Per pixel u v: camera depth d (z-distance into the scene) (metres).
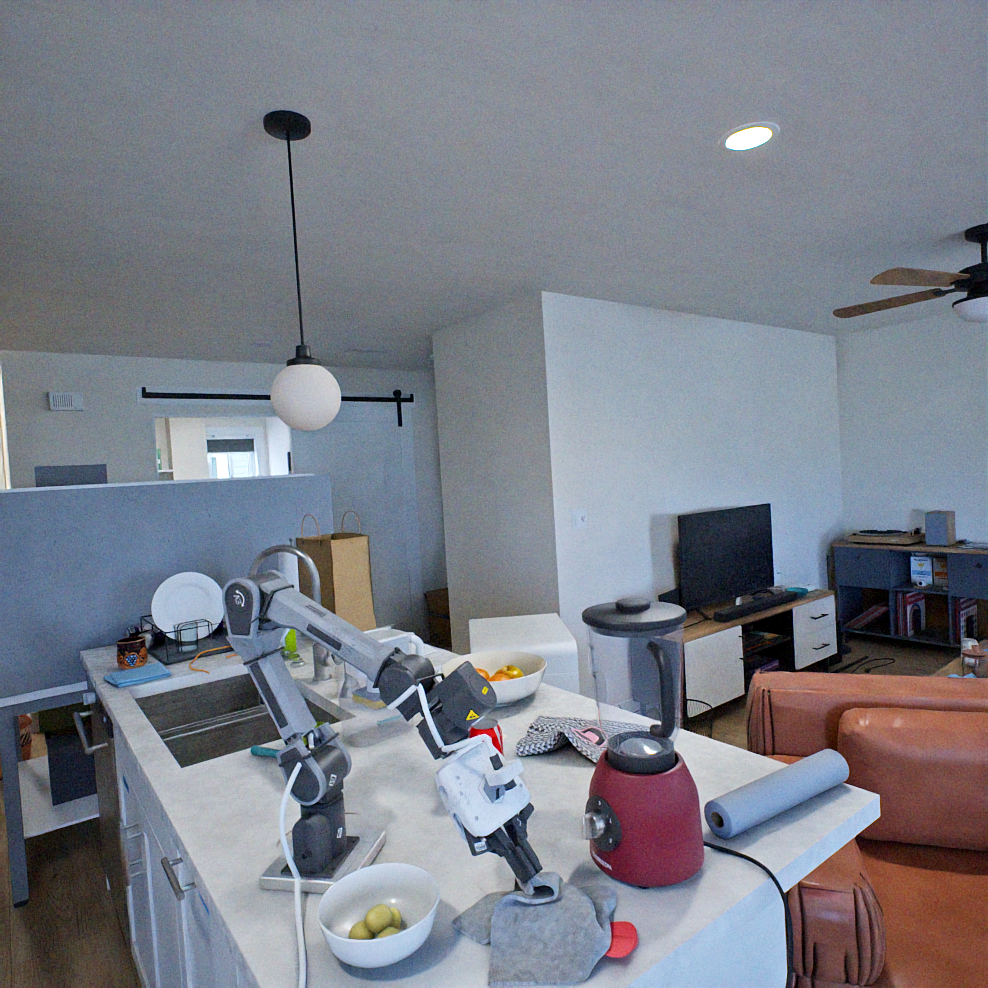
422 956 0.797
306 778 0.955
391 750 1.405
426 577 6.011
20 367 4.224
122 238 2.465
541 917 0.817
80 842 2.862
